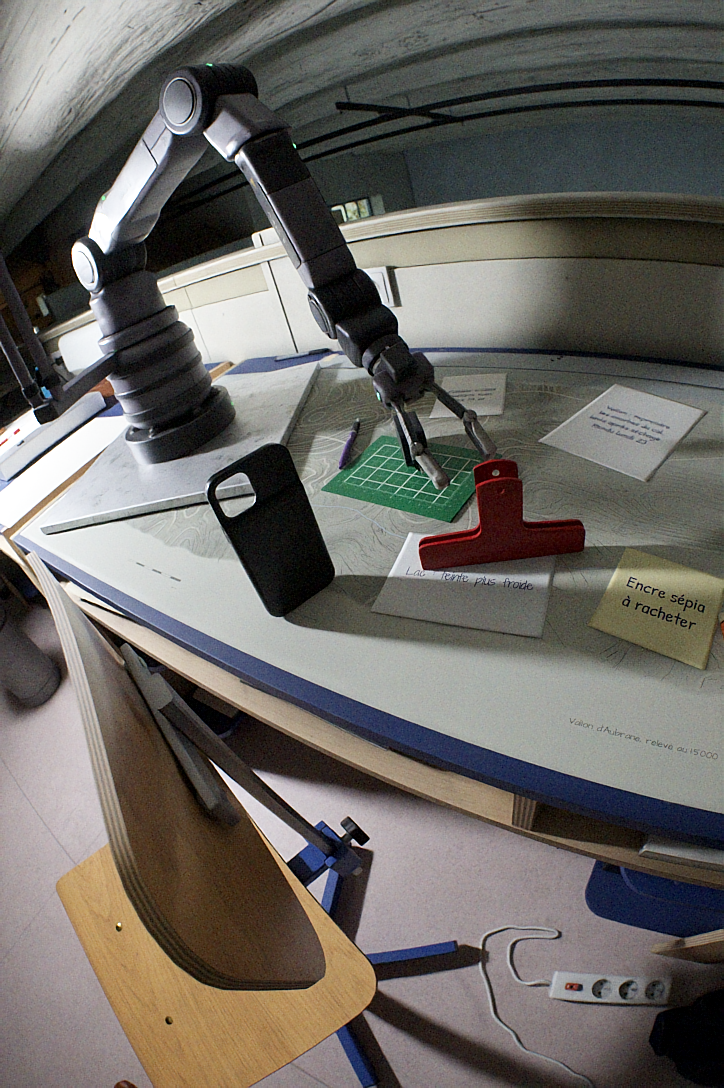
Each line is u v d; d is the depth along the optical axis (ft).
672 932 1.693
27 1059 1.621
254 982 0.452
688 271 1.822
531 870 2.580
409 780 1.288
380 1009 2.064
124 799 0.501
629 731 0.896
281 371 3.097
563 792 0.846
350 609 1.393
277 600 1.384
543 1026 1.743
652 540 1.286
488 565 1.389
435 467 1.321
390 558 1.519
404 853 2.901
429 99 11.036
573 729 0.944
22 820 3.536
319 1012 1.073
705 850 0.821
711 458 1.488
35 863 3.157
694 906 1.225
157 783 0.645
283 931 0.657
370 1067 1.701
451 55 7.404
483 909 2.463
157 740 0.813
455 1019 1.922
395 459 1.953
